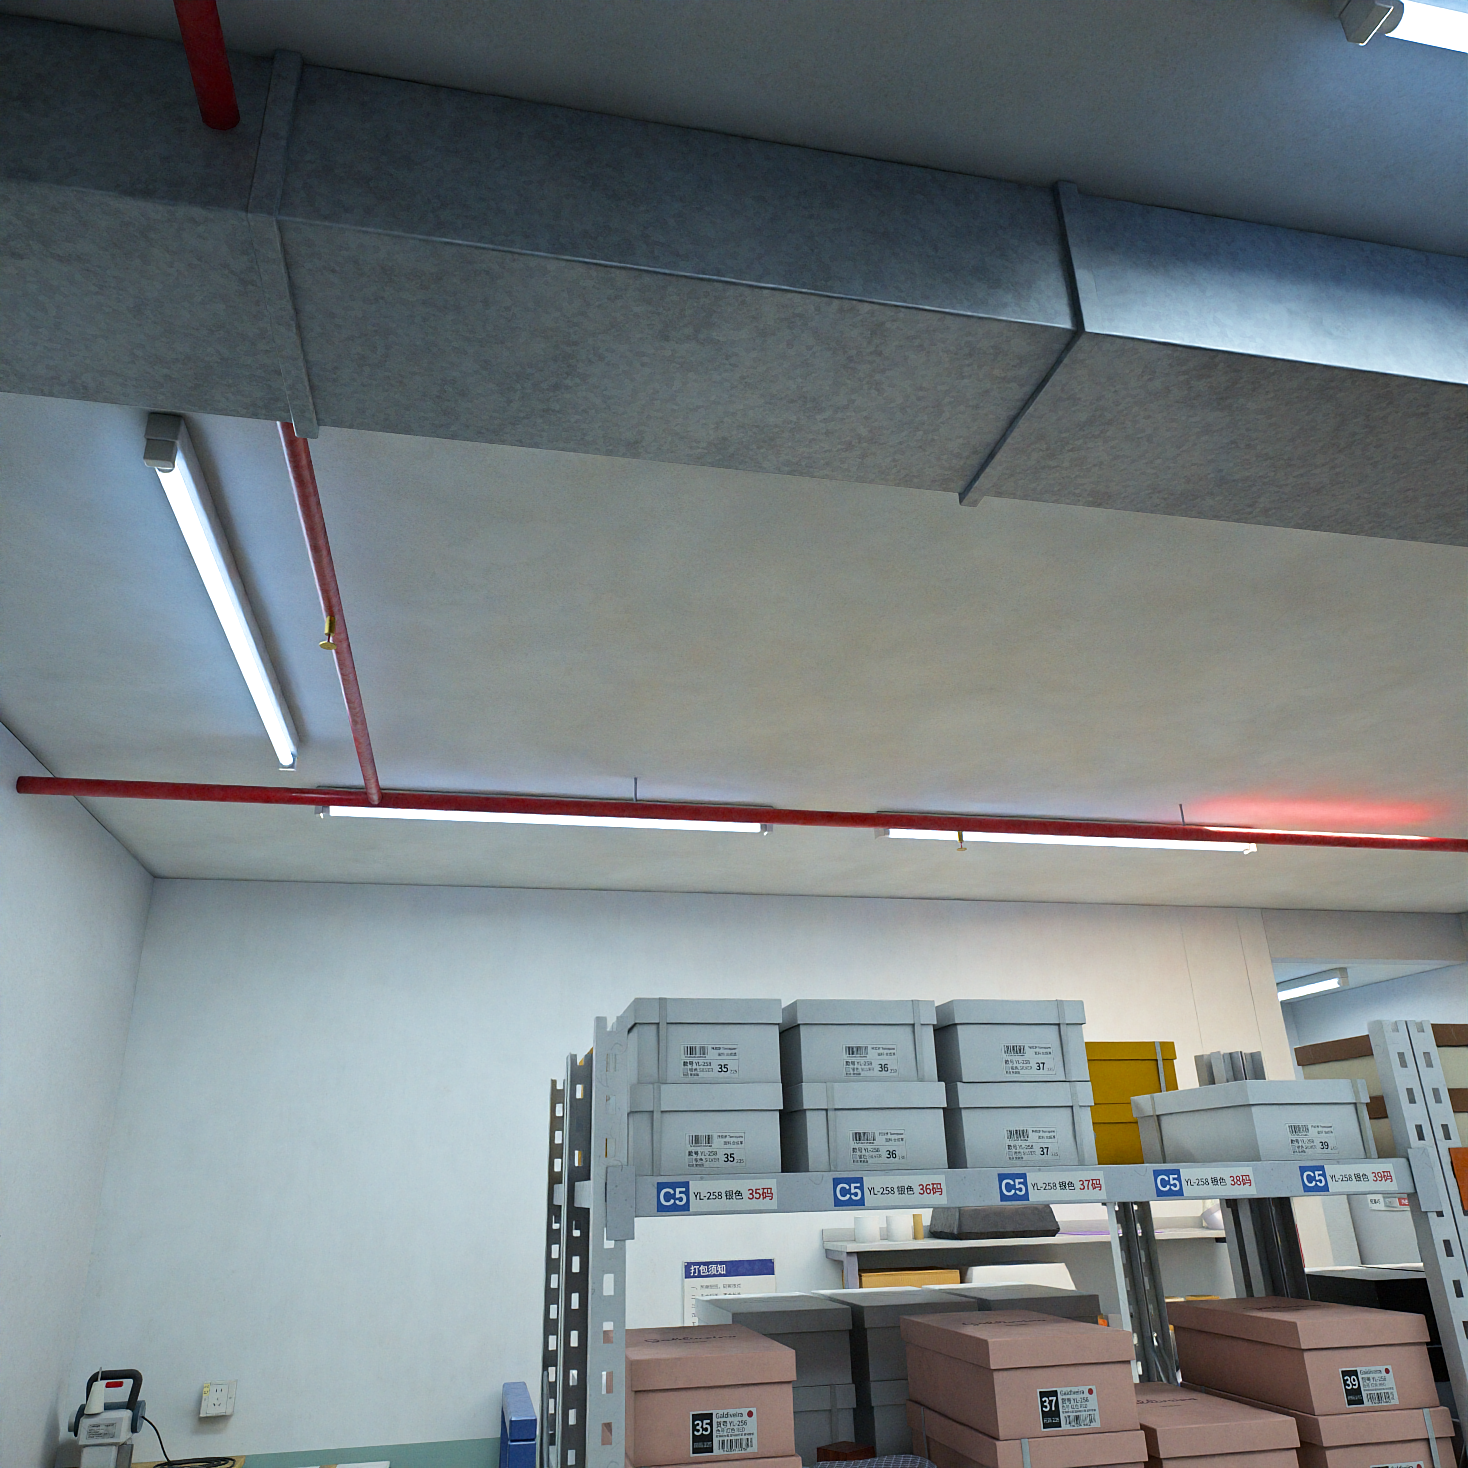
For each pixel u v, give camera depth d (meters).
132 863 3.499
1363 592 2.104
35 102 0.985
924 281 1.130
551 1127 2.164
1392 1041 1.644
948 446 1.326
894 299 1.112
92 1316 3.261
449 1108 3.669
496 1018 3.805
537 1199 3.623
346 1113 3.600
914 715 2.603
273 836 3.346
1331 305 1.247
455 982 3.821
